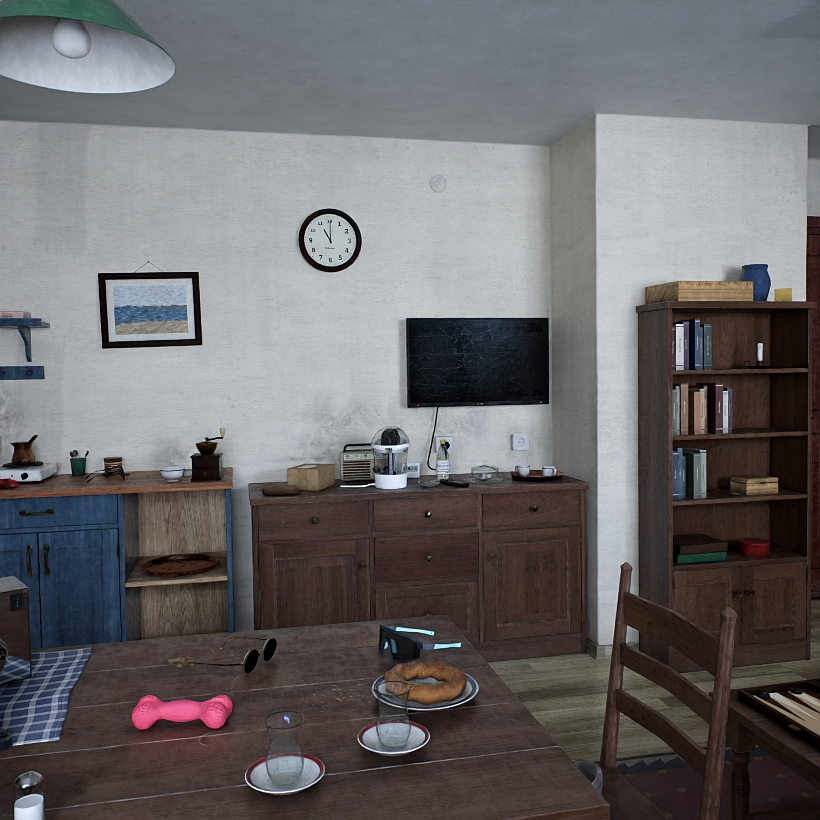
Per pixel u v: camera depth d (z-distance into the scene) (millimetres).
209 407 3742
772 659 3534
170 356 3696
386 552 3472
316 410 3848
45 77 1391
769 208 3740
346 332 3865
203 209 3701
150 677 1529
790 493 3558
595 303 3584
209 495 3738
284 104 3355
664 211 3624
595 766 1650
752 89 3260
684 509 3692
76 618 3184
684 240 3650
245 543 3800
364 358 3889
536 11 2507
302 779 1131
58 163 3561
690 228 3655
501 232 4016
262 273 3769
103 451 3648
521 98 3322
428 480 3784
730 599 3471
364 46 2763
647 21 2596
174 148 3664
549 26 2620
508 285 4034
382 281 3894
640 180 3594
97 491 3163
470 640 3570
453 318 3892
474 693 1383
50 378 3589
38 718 1352
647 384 3539
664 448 3411
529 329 3977
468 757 1199
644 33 2690
